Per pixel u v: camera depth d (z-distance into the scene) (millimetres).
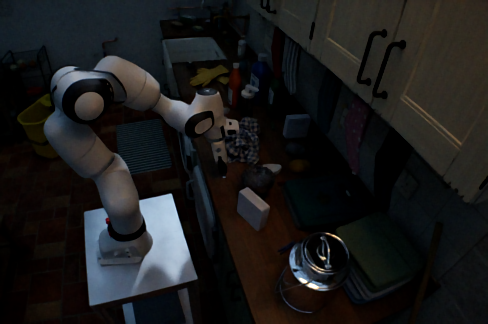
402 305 870
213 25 2742
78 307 1602
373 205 1153
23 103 2843
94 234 1129
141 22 2789
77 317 1556
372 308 863
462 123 451
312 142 1483
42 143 2358
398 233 904
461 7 407
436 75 486
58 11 2445
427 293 901
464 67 427
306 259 734
